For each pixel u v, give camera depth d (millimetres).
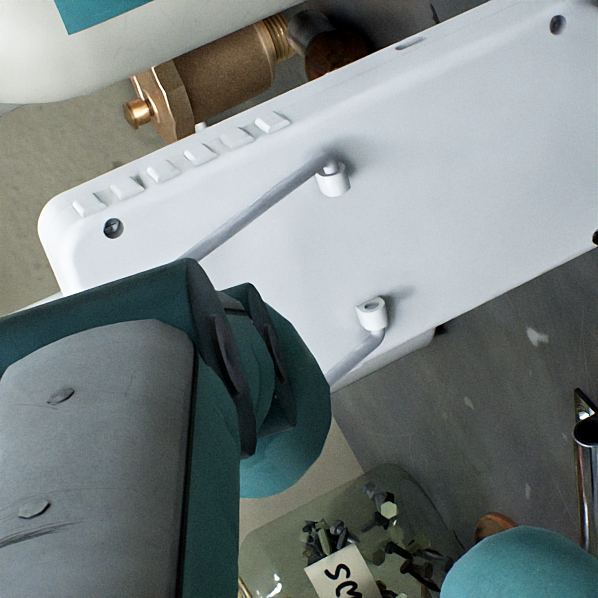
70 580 94
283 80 623
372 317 356
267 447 176
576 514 534
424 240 360
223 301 153
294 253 348
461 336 562
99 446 108
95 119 858
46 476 106
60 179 845
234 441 123
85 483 104
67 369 121
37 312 134
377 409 716
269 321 176
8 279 825
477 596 194
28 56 439
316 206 345
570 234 376
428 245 361
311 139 338
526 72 353
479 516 642
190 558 101
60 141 852
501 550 196
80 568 95
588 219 377
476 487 627
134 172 339
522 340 508
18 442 113
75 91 457
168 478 106
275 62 588
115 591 93
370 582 678
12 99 456
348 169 345
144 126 859
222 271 342
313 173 334
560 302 465
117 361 120
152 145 856
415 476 707
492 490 609
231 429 125
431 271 364
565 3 352
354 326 362
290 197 342
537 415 526
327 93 346
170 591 95
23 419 116
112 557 95
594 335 453
